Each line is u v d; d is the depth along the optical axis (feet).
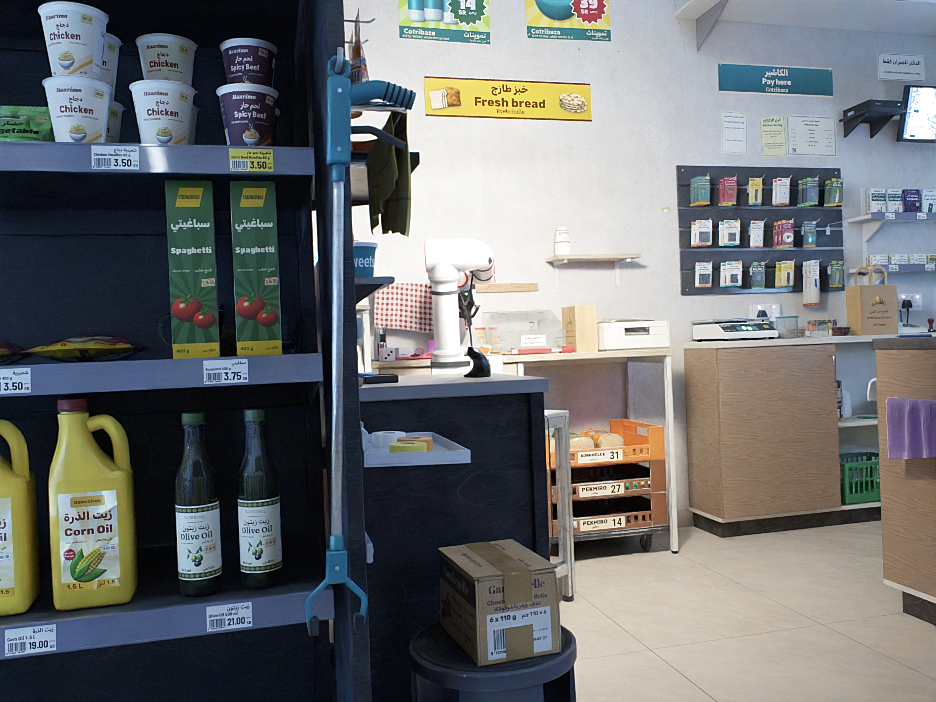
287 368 3.938
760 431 12.020
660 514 11.263
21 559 3.704
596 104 12.495
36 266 4.791
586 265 12.452
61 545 3.717
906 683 6.925
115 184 4.158
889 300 12.687
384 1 11.670
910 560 8.421
